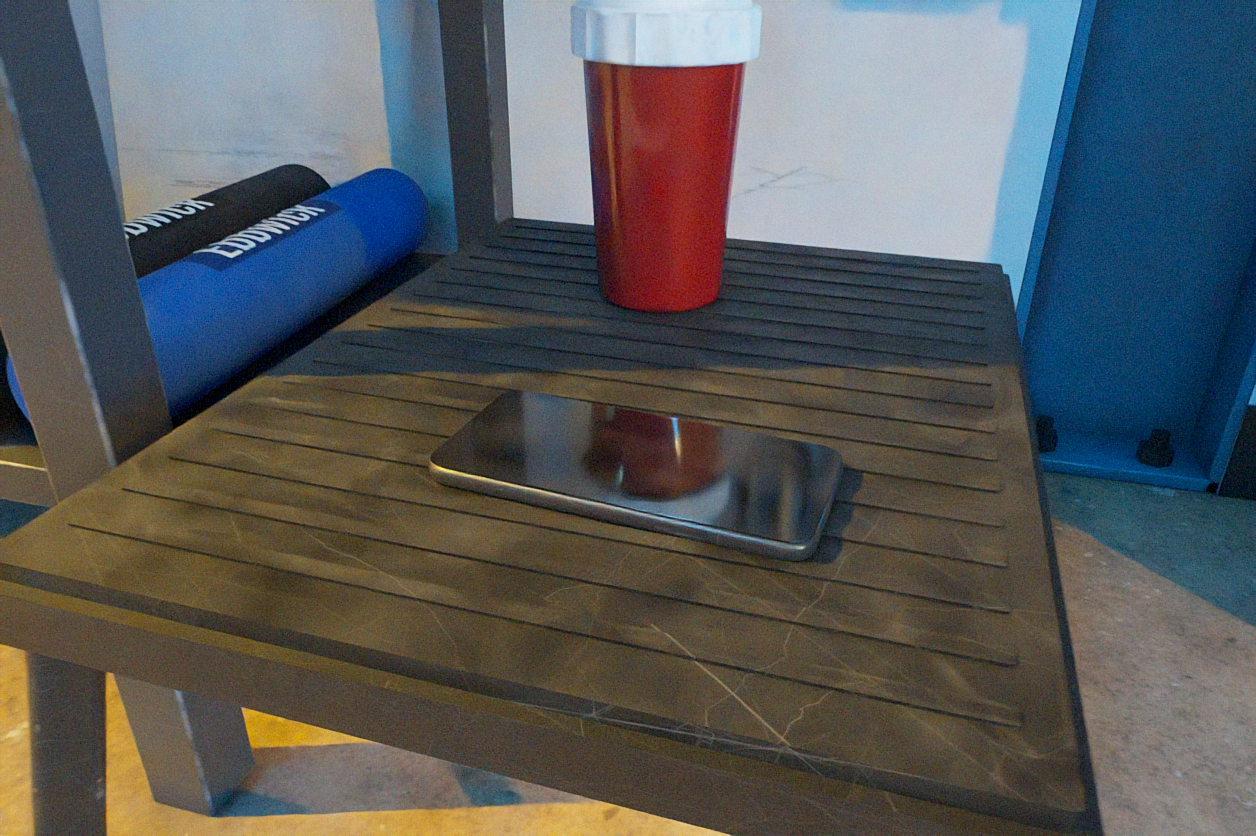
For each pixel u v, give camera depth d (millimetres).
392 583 303
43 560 314
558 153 946
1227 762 624
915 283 572
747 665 271
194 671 298
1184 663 709
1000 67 809
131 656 305
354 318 512
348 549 321
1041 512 361
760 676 268
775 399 425
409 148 986
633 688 264
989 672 271
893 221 890
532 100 929
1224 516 890
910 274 584
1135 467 943
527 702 268
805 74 852
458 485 354
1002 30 796
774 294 553
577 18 466
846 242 910
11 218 408
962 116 834
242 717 593
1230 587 793
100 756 357
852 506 349
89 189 426
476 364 460
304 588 302
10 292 428
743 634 284
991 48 804
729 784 250
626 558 318
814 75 851
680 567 314
